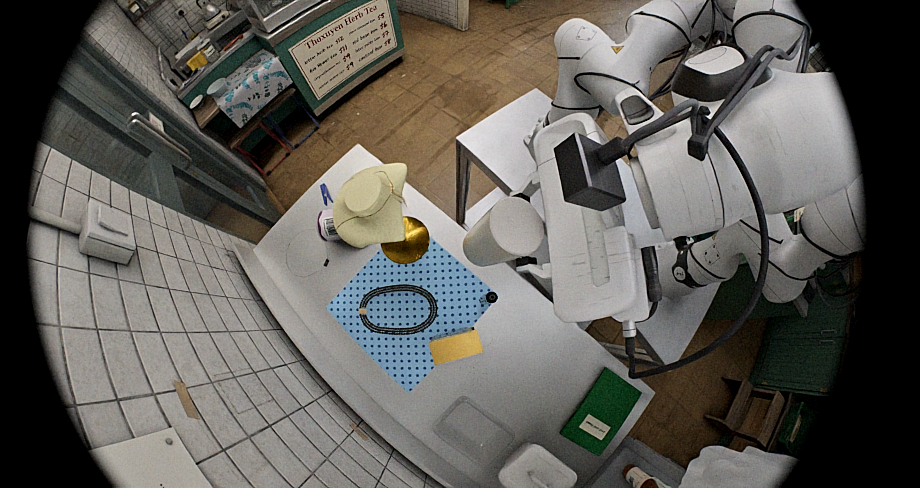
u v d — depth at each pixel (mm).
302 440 300
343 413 448
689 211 123
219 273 472
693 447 1001
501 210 250
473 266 634
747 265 736
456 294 613
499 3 2456
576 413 497
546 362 555
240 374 313
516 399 531
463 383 550
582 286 189
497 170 699
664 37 282
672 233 141
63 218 129
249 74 1133
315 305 615
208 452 160
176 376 202
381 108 1897
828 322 591
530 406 524
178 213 457
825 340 555
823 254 144
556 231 218
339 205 417
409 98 1918
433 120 1833
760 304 747
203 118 1060
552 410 516
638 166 155
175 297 297
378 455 397
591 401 503
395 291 620
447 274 629
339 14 1272
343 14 1292
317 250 660
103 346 125
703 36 2299
